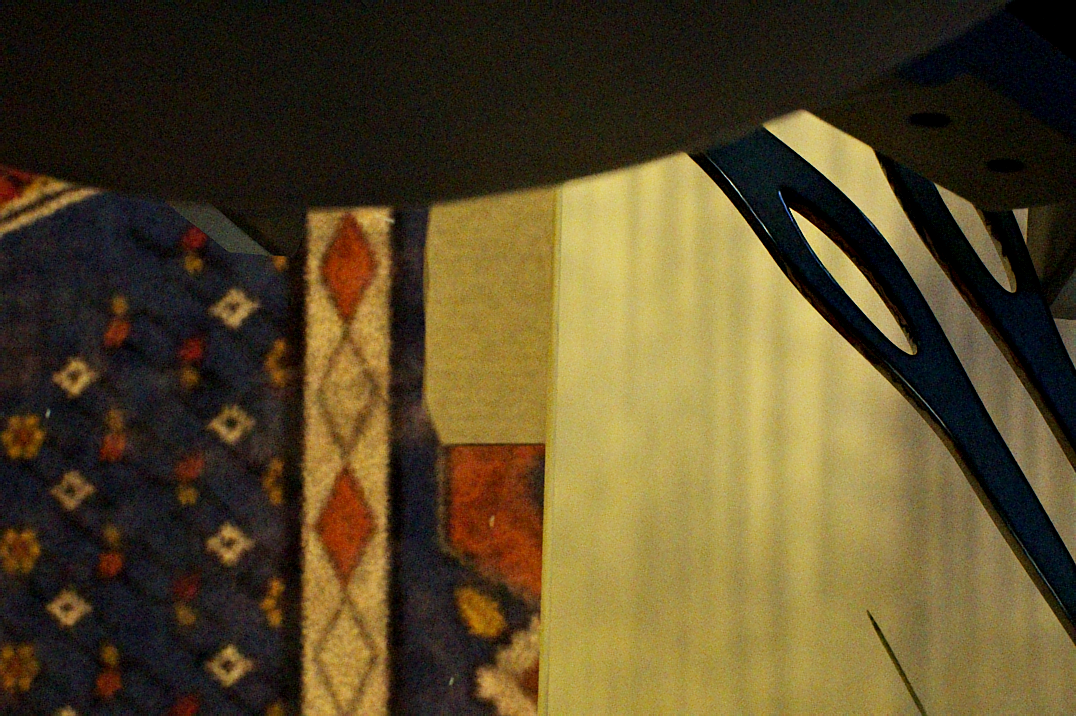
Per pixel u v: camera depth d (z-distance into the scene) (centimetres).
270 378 109.5
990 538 25.9
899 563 26.2
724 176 15.8
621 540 27.3
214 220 16.4
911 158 10.1
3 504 112.5
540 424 81.4
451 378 82.6
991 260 26.8
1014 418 26.2
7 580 111.3
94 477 111.2
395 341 107.9
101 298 113.7
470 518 104.4
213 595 107.5
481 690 102.2
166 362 111.5
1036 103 9.1
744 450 27.1
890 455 26.6
